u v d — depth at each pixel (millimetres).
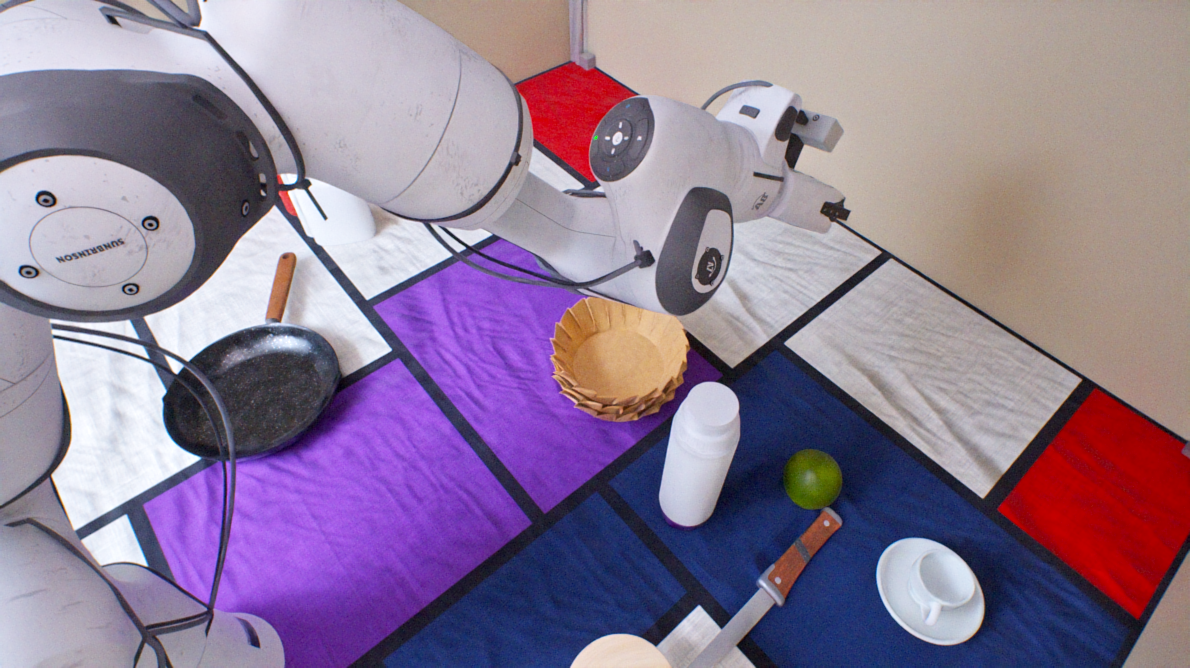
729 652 711
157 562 757
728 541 789
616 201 512
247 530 784
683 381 871
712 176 526
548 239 569
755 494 829
